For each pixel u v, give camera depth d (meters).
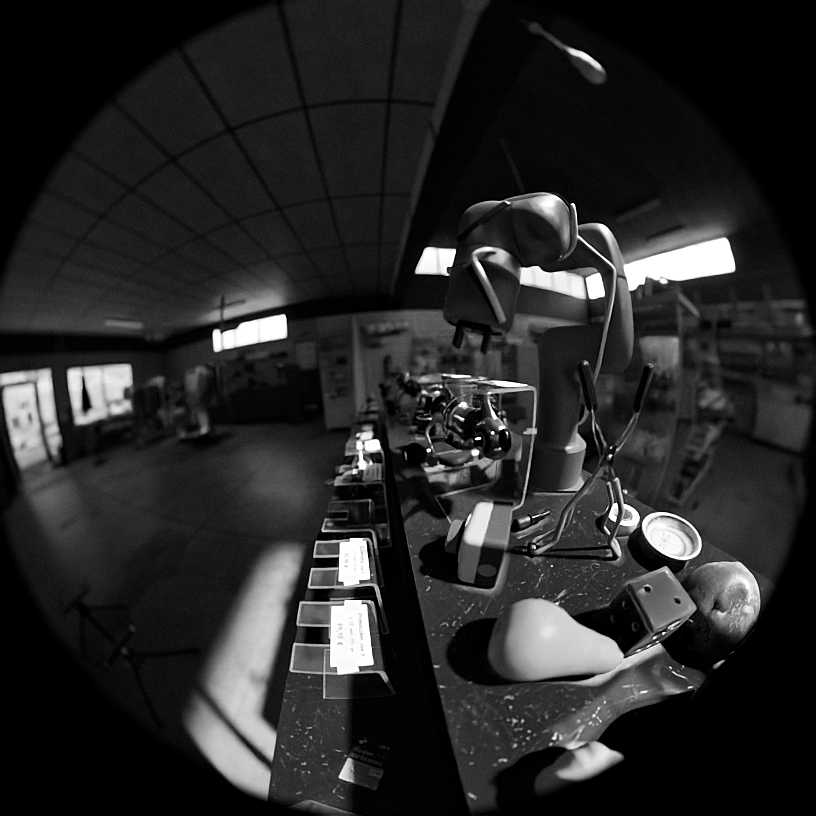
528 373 1.988
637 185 1.255
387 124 0.833
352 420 3.934
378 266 3.869
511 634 0.078
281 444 3.566
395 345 4.251
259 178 1.128
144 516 1.082
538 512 0.249
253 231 1.943
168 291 2.417
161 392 3.800
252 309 5.130
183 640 0.322
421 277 5.799
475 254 0.166
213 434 3.423
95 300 1.185
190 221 1.238
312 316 5.661
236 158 0.787
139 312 2.503
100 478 1.287
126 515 0.962
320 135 0.852
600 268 0.220
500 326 0.187
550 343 0.305
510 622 0.088
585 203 2.459
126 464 1.970
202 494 1.757
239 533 1.317
